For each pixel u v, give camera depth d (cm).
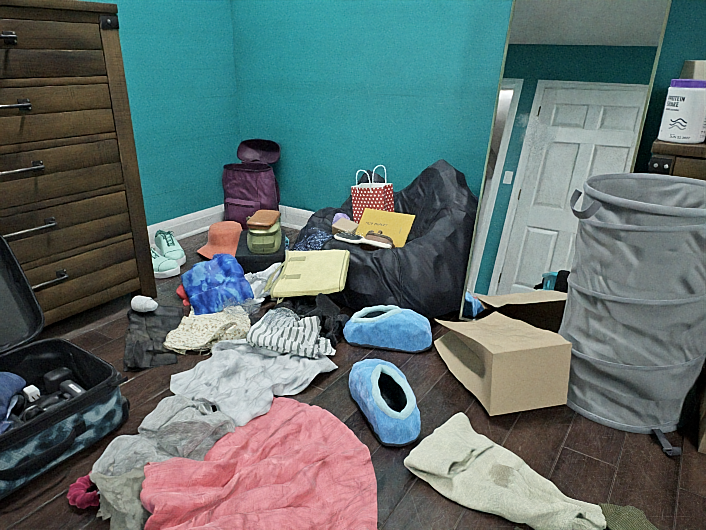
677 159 145.5
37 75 154.8
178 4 246.1
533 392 140.4
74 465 123.9
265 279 207.2
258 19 264.7
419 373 161.0
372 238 204.2
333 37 244.4
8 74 148.4
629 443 132.8
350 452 123.3
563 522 104.6
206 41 263.7
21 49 149.9
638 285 124.2
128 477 112.9
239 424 136.7
